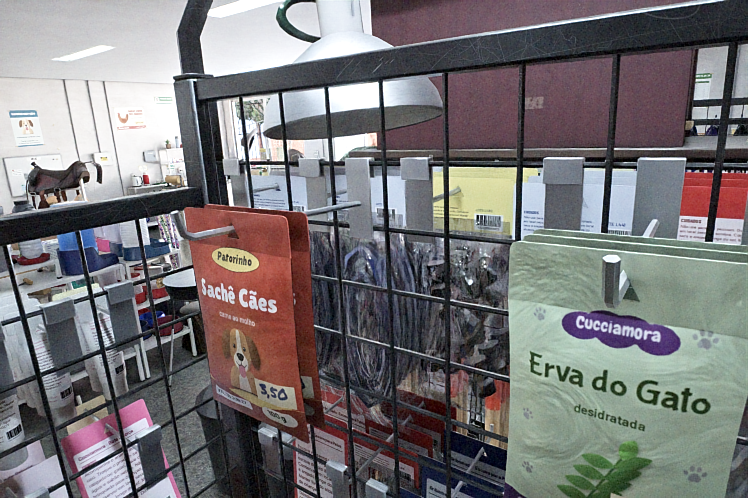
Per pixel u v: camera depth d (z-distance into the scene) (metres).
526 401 0.175
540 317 0.166
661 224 0.246
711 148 0.629
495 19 0.770
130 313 0.420
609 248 0.161
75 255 3.115
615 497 0.161
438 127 0.874
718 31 0.210
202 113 0.440
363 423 0.610
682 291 0.139
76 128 8.405
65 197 4.979
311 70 0.349
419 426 0.572
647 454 0.152
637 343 0.149
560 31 0.247
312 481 0.611
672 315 0.142
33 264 2.963
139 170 9.455
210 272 0.281
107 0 3.738
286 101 0.444
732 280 0.131
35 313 0.354
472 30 0.795
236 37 5.495
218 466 2.354
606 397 0.156
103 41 5.276
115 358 0.451
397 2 0.862
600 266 0.151
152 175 9.696
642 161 0.245
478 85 0.812
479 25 0.787
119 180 9.146
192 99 0.432
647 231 0.217
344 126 0.615
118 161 9.070
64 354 0.377
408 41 0.868
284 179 0.480
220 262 0.275
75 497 2.429
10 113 7.555
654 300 0.144
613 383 0.154
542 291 0.164
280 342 0.259
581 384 0.160
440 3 0.816
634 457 0.154
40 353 0.402
